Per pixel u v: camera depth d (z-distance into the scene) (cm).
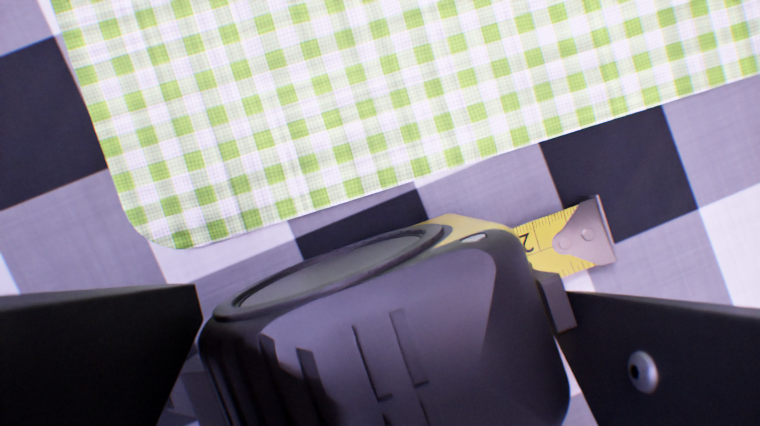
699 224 14.1
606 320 7.9
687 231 14.1
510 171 13.7
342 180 13.3
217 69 13.0
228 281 13.5
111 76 12.8
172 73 12.9
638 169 13.9
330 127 13.2
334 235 13.6
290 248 13.5
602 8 13.4
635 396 7.0
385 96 13.3
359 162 13.3
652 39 13.6
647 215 14.0
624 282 14.1
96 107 12.9
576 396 14.2
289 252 13.5
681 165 14.0
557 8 13.4
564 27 13.4
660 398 6.4
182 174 13.1
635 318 7.0
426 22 13.2
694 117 13.9
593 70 13.5
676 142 13.9
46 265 13.2
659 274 14.2
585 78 13.5
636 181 13.9
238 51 13.0
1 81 12.8
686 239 14.1
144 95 12.9
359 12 13.1
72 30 12.7
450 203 13.7
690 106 13.9
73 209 13.1
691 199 14.1
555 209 13.9
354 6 13.1
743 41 13.7
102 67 12.8
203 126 13.0
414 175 13.4
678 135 13.9
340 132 13.3
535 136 13.6
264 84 13.1
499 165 13.7
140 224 13.1
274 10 13.0
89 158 13.1
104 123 12.9
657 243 14.1
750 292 14.3
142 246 13.3
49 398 5.1
